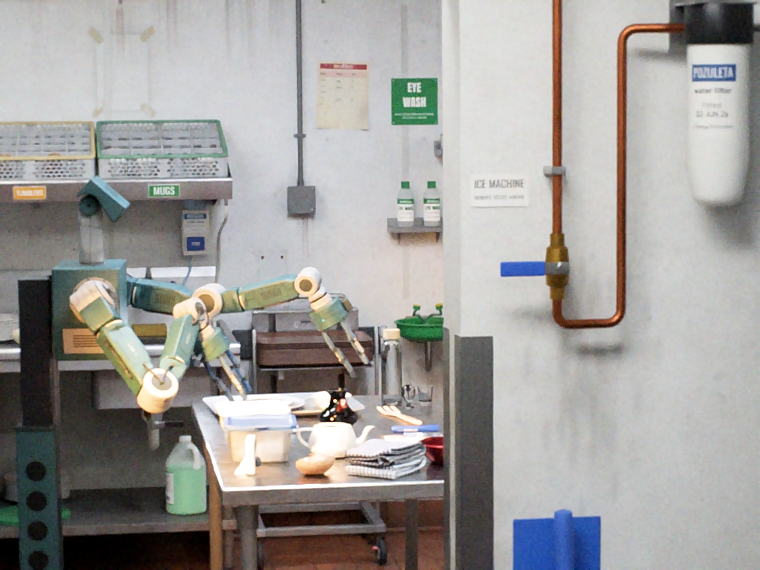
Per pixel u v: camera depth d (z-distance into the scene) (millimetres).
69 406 8291
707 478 3176
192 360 5668
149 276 7960
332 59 8307
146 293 5984
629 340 3136
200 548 8237
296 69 8290
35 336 5762
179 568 7898
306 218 8355
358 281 8411
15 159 7626
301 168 8307
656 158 3115
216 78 8248
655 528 3172
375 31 8321
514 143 3081
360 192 8377
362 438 5353
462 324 3097
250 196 8314
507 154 3081
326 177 8351
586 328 3075
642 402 3149
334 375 8267
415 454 5138
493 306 3101
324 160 8343
